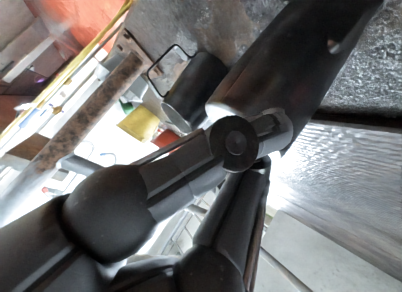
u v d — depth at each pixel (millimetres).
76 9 1996
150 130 1047
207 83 214
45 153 307
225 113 110
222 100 105
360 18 93
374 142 167
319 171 297
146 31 272
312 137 222
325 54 97
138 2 226
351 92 153
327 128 190
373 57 120
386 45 111
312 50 96
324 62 98
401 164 170
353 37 105
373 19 104
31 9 3124
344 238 698
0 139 689
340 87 155
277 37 103
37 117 2164
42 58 5266
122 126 955
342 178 269
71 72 918
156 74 378
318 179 330
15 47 3494
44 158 306
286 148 108
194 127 224
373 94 143
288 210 1003
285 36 101
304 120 105
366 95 147
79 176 1256
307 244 1090
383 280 833
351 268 919
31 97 6937
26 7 2975
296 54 95
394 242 378
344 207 378
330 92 166
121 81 353
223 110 107
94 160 1294
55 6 2346
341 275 927
